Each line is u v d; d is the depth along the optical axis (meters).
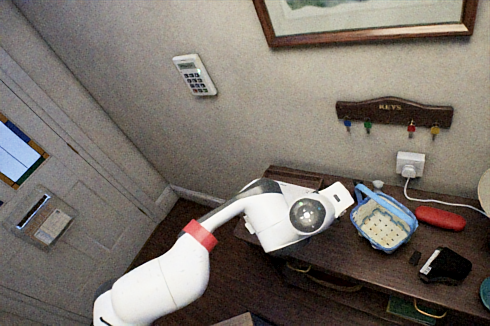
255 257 1.897
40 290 1.651
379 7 0.605
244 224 1.162
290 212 0.535
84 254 1.899
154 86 1.338
